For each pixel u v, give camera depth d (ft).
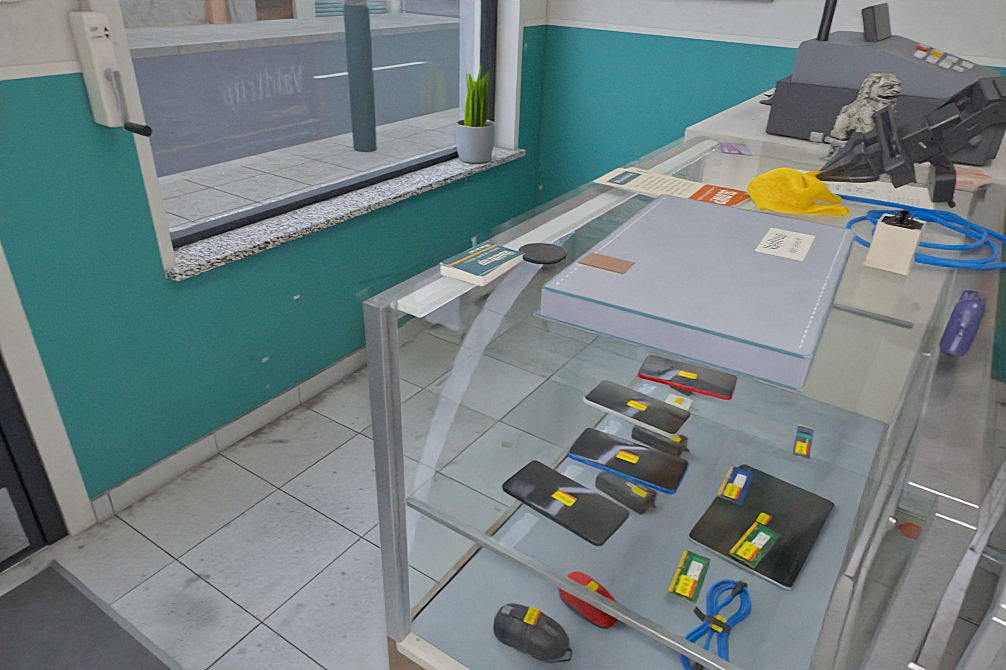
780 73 7.557
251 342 6.342
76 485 5.326
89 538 5.417
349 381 7.500
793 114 4.521
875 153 3.037
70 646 4.576
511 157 8.857
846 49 4.245
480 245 2.619
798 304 2.095
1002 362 7.467
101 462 5.440
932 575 1.582
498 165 8.891
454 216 8.417
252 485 6.008
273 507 5.784
